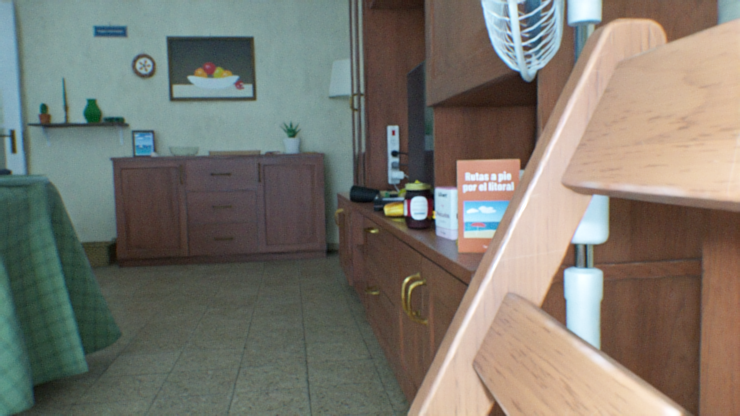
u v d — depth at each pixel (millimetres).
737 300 477
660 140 228
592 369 203
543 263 312
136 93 4902
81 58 4825
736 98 194
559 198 310
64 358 2003
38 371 1967
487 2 775
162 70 4915
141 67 4885
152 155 4616
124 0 4835
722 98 201
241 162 4625
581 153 296
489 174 1222
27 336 1938
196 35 4929
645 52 277
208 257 4678
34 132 4821
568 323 801
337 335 2634
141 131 4790
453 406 315
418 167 2754
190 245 4622
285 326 2803
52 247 1974
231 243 4662
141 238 4570
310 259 4765
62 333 1995
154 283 3932
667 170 214
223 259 4695
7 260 1827
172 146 4971
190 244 4621
